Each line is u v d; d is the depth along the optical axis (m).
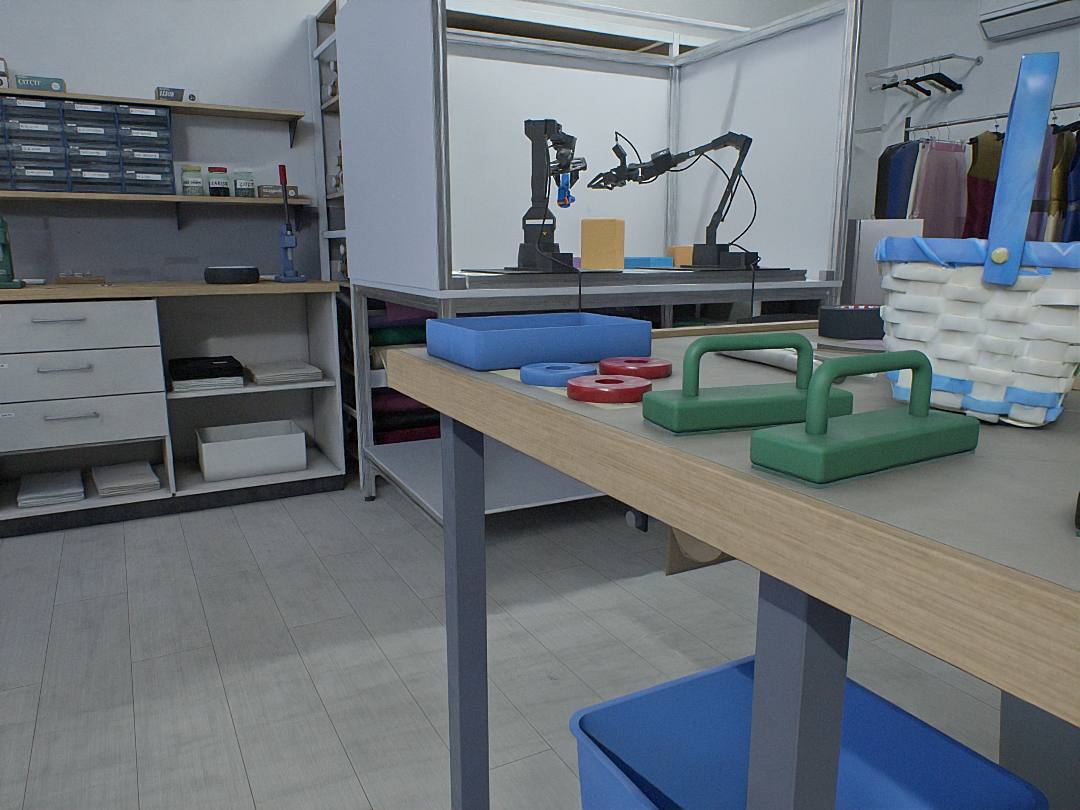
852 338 1.043
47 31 3.023
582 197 3.492
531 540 2.816
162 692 1.854
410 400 3.596
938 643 0.320
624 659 2.002
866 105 5.108
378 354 3.334
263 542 2.797
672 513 0.471
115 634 2.132
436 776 1.560
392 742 1.667
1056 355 0.503
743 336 0.535
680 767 1.095
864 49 5.014
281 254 3.285
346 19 2.763
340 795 1.506
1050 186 3.860
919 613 0.327
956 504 0.376
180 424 3.470
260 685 1.884
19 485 3.134
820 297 2.821
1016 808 0.878
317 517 3.056
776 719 0.482
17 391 2.728
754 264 2.630
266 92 3.421
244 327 3.524
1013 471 0.431
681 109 3.575
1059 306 0.493
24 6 2.976
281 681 1.901
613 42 3.803
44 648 2.058
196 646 2.068
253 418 3.612
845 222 2.797
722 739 1.127
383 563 2.611
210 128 3.344
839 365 0.419
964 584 0.308
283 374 3.216
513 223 3.368
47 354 2.751
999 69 4.505
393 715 1.763
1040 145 0.472
